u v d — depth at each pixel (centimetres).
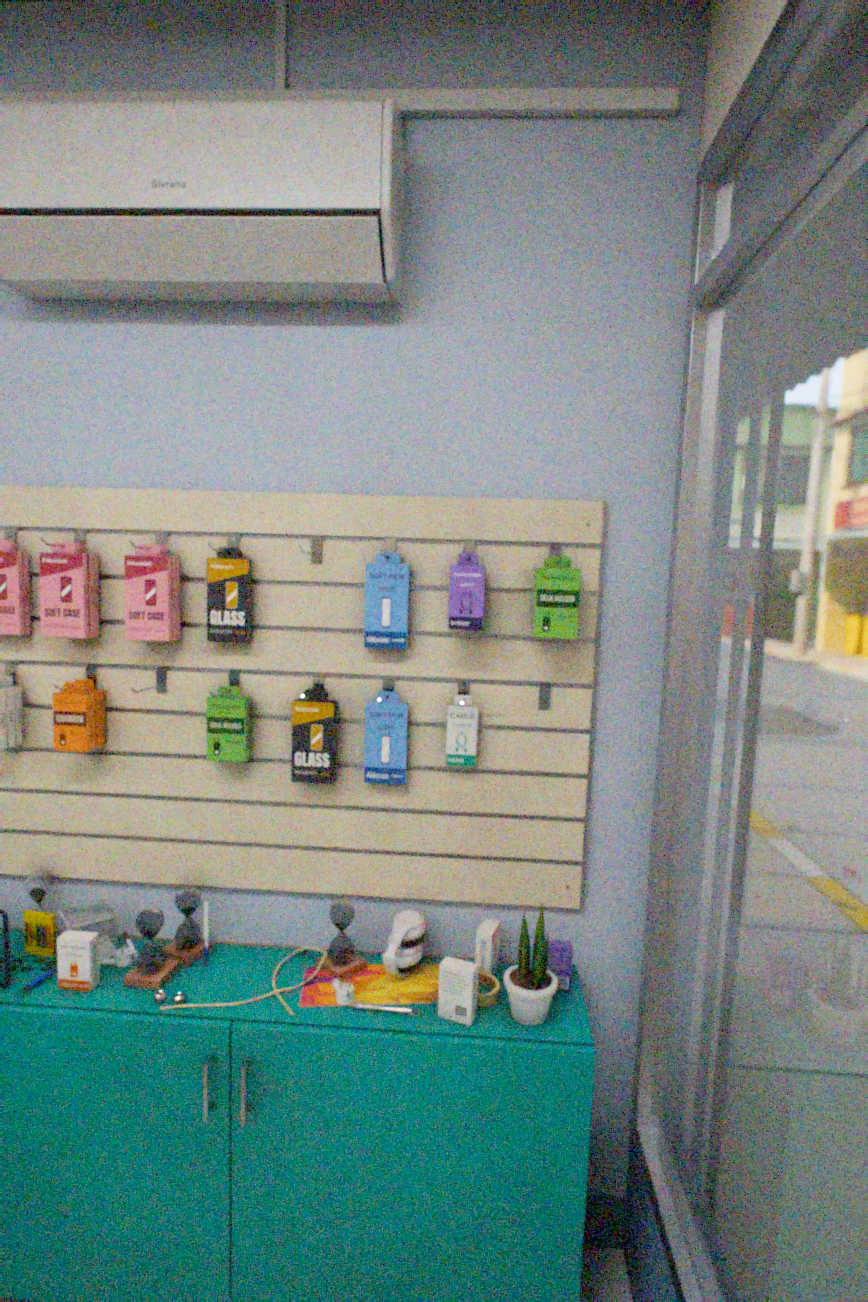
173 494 153.2
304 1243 140.0
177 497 153.2
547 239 144.5
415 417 150.1
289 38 143.3
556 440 148.8
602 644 152.9
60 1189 142.1
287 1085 136.4
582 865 156.8
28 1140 141.3
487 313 146.8
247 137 127.0
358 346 149.2
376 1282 139.9
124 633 157.4
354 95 141.4
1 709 152.3
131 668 159.5
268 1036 135.5
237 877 162.2
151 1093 138.4
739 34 119.0
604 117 141.3
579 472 149.2
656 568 150.4
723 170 133.3
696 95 139.8
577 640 152.6
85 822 163.0
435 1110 135.0
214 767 159.6
